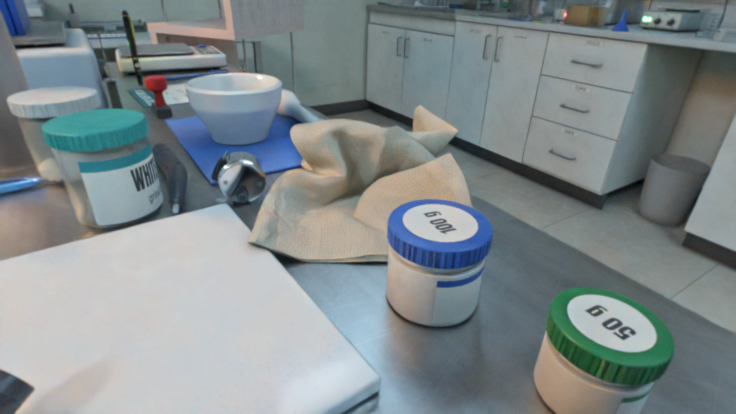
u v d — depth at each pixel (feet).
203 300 0.884
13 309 0.846
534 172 8.368
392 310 0.930
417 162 1.250
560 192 7.979
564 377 0.675
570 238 6.518
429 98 10.122
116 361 0.739
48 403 0.663
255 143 1.814
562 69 7.124
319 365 0.743
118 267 0.976
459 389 0.753
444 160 1.133
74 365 0.729
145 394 0.682
